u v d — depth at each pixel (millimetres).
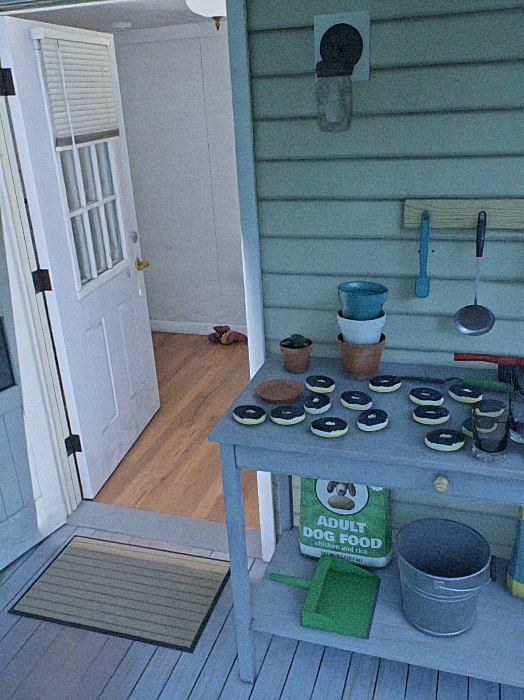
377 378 1814
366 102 1742
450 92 1671
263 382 1844
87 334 2796
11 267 2296
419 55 1658
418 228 1826
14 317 2341
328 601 1947
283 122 1840
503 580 1996
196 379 4052
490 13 1584
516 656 1732
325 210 1896
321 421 1600
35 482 2559
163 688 1961
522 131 1654
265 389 1836
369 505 1979
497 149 1684
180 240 4575
